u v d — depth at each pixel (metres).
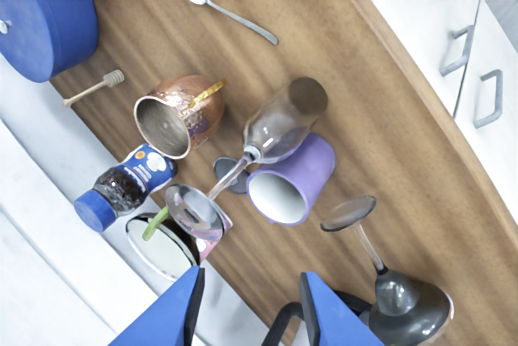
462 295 0.473
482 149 0.447
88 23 0.524
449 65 0.435
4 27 0.494
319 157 0.420
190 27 0.456
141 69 0.549
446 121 0.373
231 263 0.744
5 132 0.592
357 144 0.427
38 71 0.541
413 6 0.477
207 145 0.571
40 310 0.576
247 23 0.405
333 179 0.476
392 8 0.422
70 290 0.617
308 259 0.602
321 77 0.402
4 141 0.586
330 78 0.397
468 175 0.377
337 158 0.454
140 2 0.475
